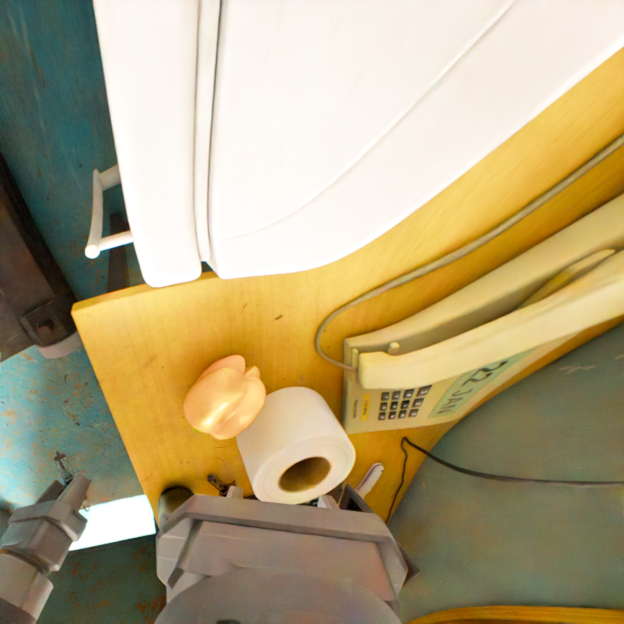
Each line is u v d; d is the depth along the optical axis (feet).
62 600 5.595
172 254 0.778
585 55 0.764
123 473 5.606
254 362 1.406
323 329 1.255
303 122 0.663
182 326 1.244
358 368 1.311
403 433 1.862
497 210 1.110
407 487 2.405
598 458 1.595
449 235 1.104
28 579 1.115
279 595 0.242
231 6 0.609
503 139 0.784
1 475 5.308
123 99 0.623
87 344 1.260
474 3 0.683
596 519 1.642
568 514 1.673
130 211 0.697
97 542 7.437
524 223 1.160
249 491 2.195
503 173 1.060
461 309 1.159
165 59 0.615
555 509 1.686
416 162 0.746
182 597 0.302
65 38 2.293
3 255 2.287
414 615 2.567
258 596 0.246
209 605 0.260
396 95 0.691
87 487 1.407
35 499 5.918
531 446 1.676
